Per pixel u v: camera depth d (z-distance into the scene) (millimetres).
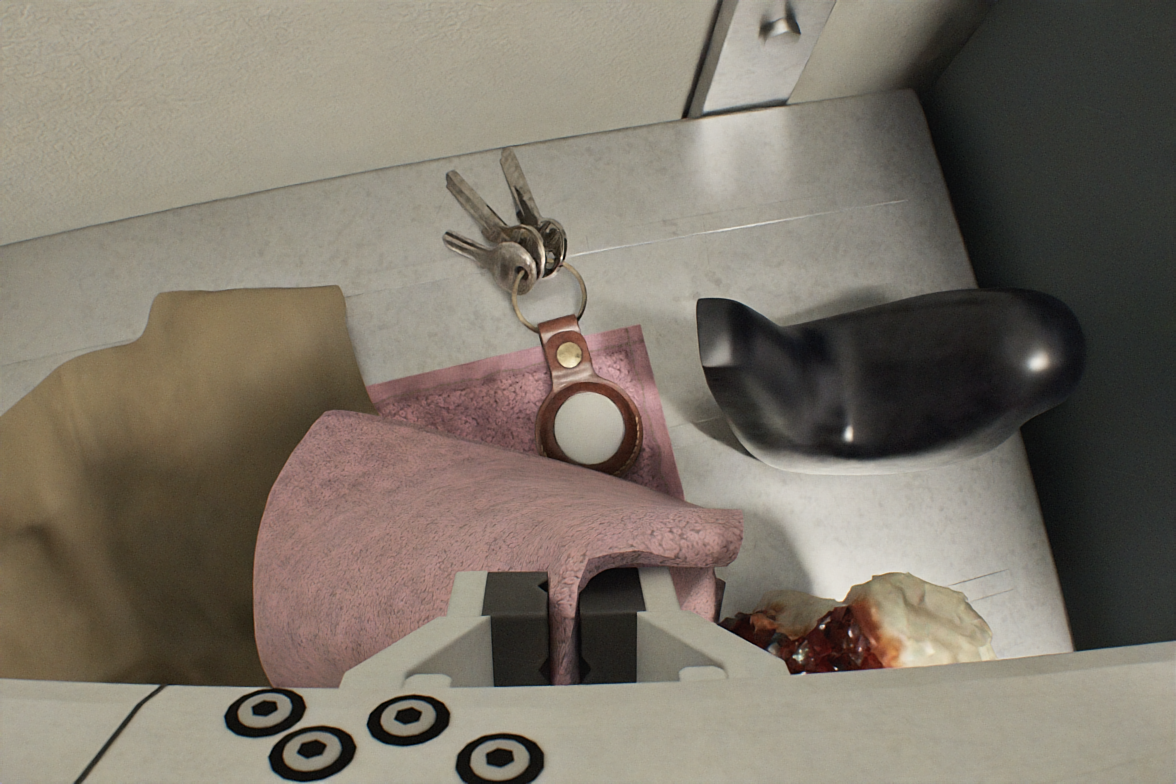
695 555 136
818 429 292
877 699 89
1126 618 315
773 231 367
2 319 338
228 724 85
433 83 337
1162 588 293
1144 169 271
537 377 341
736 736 84
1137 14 259
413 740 83
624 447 325
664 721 87
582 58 342
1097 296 307
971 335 269
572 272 344
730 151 374
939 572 337
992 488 346
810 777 78
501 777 78
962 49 363
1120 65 271
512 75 343
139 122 314
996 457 350
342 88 326
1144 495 297
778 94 374
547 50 332
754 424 279
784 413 272
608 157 370
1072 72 296
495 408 338
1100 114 286
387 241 355
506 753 81
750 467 343
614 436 327
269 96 320
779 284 361
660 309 355
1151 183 269
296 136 350
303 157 366
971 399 269
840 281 363
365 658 198
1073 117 301
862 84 405
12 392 331
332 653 212
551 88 358
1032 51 316
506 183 364
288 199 357
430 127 367
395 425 313
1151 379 285
